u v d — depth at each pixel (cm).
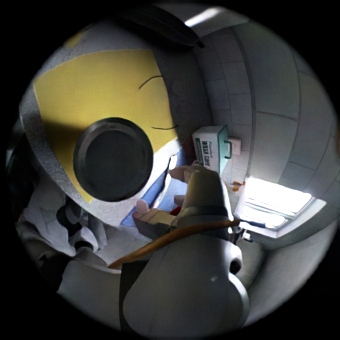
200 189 7.6
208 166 40.0
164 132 26.5
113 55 8.8
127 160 7.8
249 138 40.9
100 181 6.7
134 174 8.2
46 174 39.2
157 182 28.9
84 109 10.8
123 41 7.6
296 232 41.8
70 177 11.7
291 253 41.4
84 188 5.7
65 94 6.5
